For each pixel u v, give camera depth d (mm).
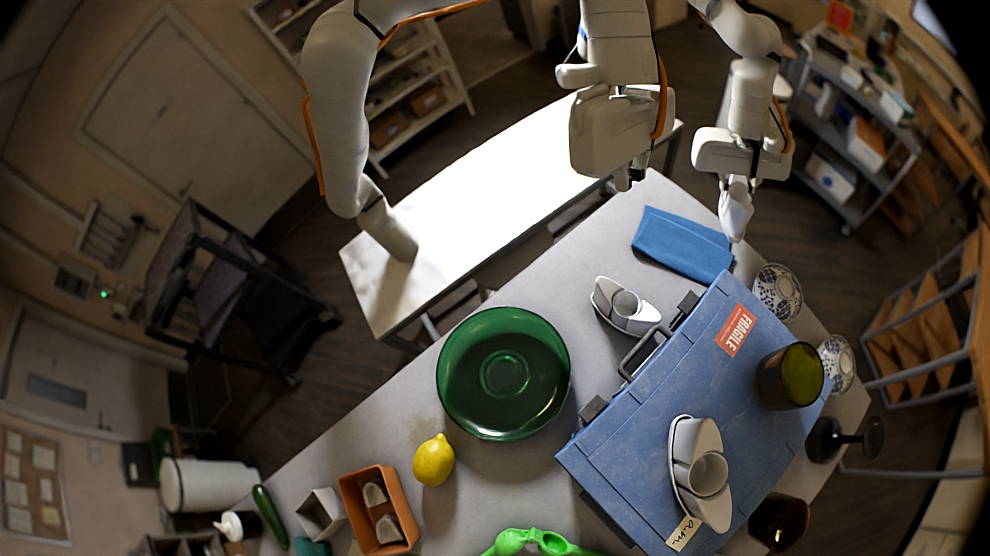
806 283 1039
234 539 526
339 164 462
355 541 535
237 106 1405
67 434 748
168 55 811
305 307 1743
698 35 1907
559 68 262
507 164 920
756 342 313
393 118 1944
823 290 983
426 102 1979
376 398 647
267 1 961
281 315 1803
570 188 818
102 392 1292
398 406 625
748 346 316
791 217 1162
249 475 1583
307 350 1878
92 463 860
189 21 741
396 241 813
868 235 879
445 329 1614
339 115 344
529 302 616
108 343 1526
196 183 1563
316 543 536
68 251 940
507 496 498
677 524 274
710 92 1617
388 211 745
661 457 314
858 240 917
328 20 223
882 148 464
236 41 1067
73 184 761
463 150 2067
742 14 171
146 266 1610
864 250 883
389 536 508
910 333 476
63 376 929
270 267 2357
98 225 1074
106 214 1110
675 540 266
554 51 2298
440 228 907
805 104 832
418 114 2031
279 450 1689
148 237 1497
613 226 614
